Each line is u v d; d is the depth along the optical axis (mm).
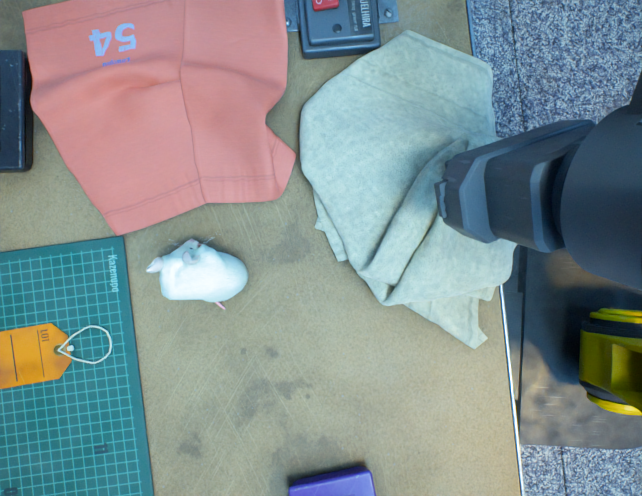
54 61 416
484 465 408
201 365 410
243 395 409
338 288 413
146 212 412
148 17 419
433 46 418
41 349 406
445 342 412
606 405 853
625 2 1201
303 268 414
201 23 417
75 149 414
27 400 405
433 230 364
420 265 368
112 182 413
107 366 406
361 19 395
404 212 363
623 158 181
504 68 1194
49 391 405
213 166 412
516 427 409
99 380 405
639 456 1158
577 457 1157
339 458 408
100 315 408
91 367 406
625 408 833
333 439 408
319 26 395
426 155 370
